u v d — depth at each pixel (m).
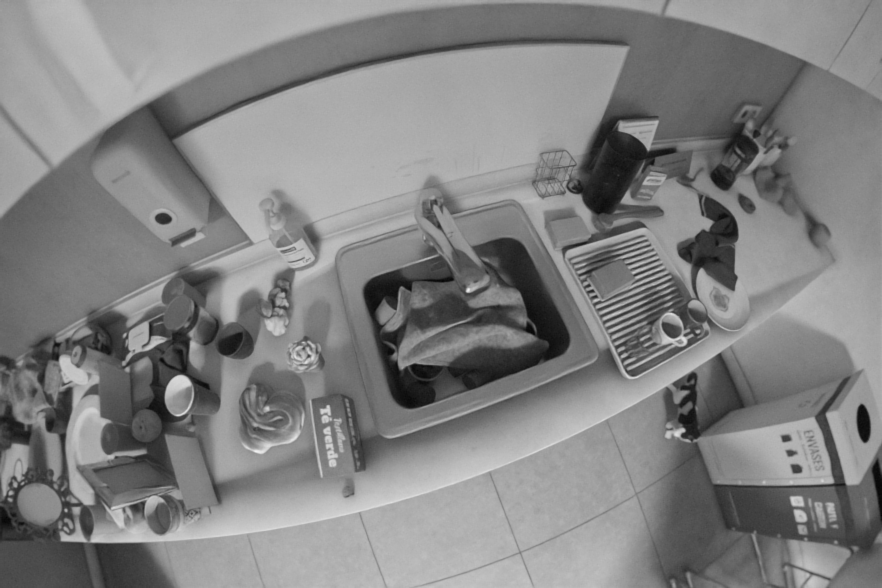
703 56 0.562
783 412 0.886
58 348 0.582
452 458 0.561
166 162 0.378
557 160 0.790
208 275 0.703
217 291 0.707
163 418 0.558
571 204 0.800
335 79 0.438
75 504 0.437
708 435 1.243
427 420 0.586
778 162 0.887
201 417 0.580
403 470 0.552
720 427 1.239
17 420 0.510
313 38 0.375
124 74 0.111
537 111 0.628
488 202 0.800
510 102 0.589
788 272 0.722
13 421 0.464
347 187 0.656
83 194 0.373
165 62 0.121
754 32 0.198
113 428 0.468
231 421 0.580
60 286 0.485
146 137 0.325
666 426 1.361
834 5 0.137
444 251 0.617
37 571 0.517
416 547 1.183
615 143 0.676
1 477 0.408
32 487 0.339
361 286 0.705
